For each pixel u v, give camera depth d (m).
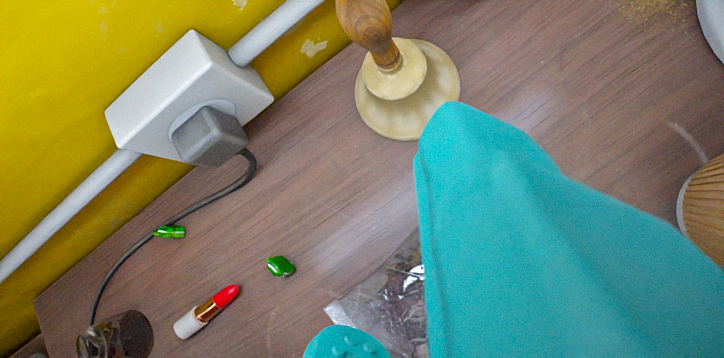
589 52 0.274
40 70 0.221
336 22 0.330
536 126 0.283
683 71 0.247
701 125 0.238
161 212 0.410
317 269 0.334
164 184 0.411
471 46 0.312
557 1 0.289
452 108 0.060
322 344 0.080
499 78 0.299
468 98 0.307
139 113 0.258
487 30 0.309
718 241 0.183
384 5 0.202
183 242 0.392
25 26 0.194
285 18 0.268
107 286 0.424
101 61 0.240
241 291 0.358
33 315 0.532
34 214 0.334
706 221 0.190
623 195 0.251
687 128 0.241
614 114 0.261
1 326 0.507
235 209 0.375
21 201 0.310
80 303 0.438
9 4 0.180
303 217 0.346
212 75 0.251
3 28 0.188
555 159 0.274
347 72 0.352
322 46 0.348
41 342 0.540
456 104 0.062
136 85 0.264
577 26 0.280
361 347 0.082
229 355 0.352
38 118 0.250
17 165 0.274
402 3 0.342
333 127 0.349
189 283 0.382
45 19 0.197
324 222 0.338
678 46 0.250
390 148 0.326
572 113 0.273
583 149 0.267
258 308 0.349
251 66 0.322
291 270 0.330
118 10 0.217
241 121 0.314
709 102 0.238
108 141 0.307
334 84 0.356
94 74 0.246
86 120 0.275
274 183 0.363
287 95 0.373
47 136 0.267
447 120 0.056
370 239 0.320
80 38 0.218
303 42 0.330
